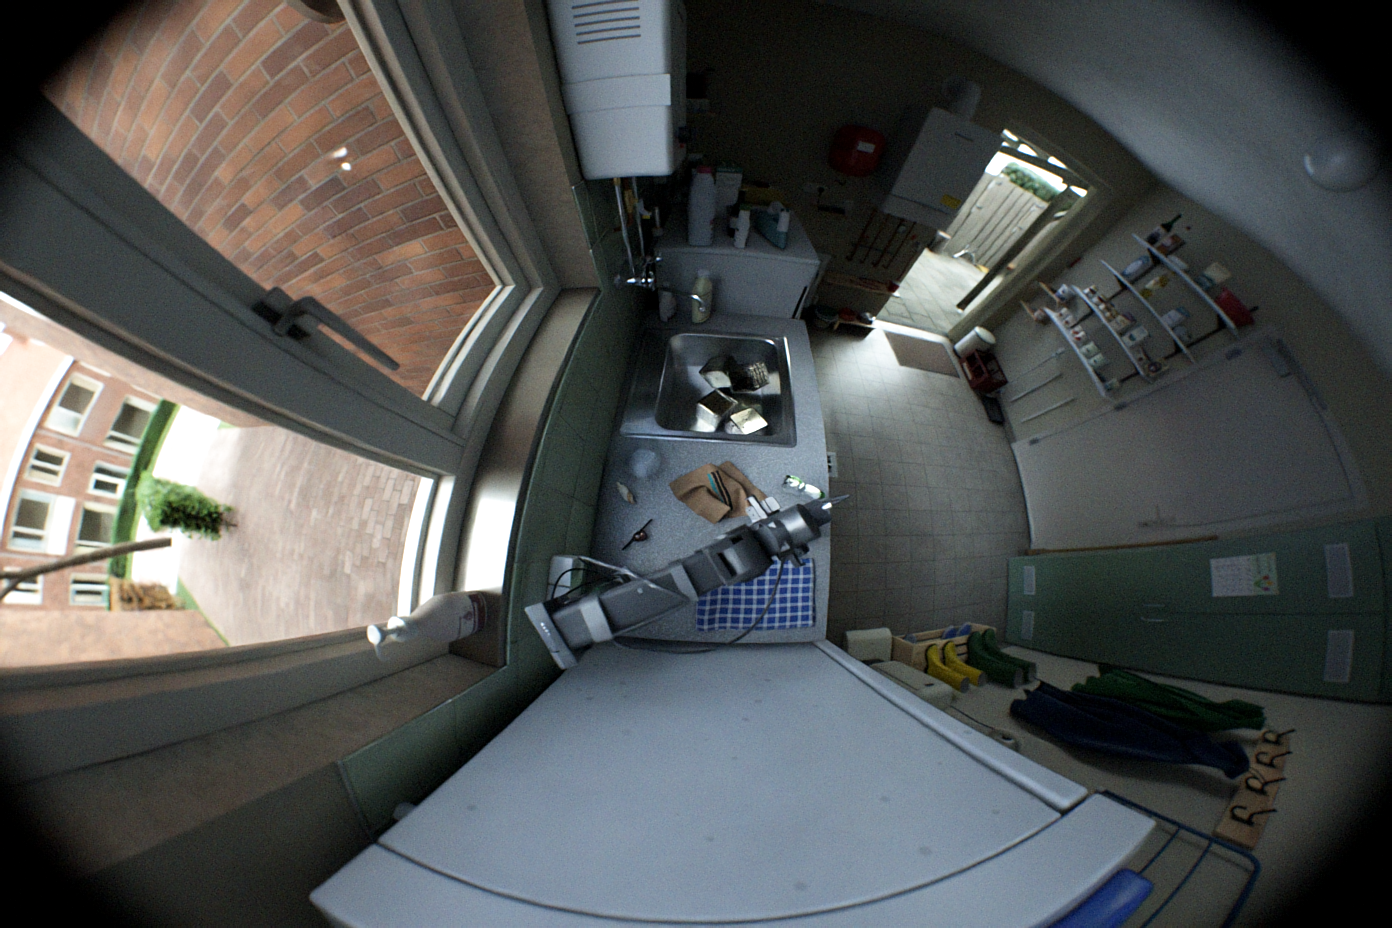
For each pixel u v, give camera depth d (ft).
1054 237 2.709
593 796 0.489
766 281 2.860
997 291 5.065
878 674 1.467
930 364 6.933
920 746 0.657
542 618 0.830
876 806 0.394
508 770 0.524
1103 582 2.570
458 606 0.940
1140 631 1.525
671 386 3.540
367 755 0.268
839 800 0.458
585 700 1.146
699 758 0.756
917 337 7.332
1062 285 3.467
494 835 0.236
